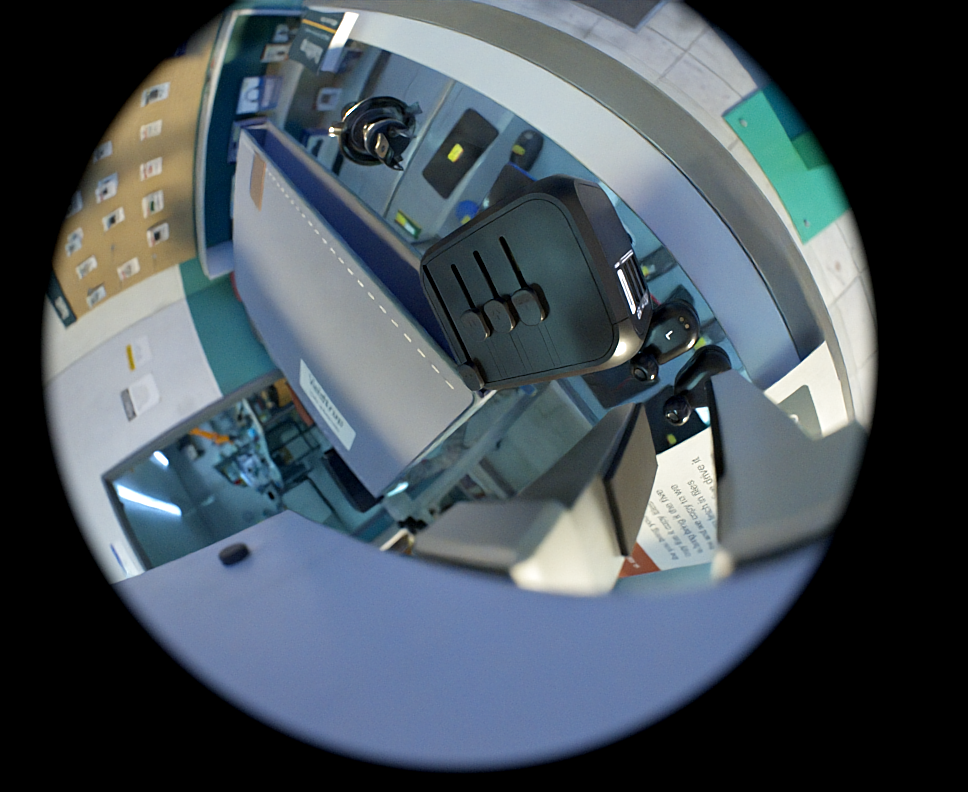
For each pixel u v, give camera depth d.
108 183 0.502
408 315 0.155
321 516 5.788
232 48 0.556
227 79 0.694
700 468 0.111
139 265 1.041
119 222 0.739
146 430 1.083
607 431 0.058
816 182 0.318
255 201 0.227
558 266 0.081
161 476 3.476
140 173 0.680
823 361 0.056
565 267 0.080
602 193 0.095
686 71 0.453
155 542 1.835
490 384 0.115
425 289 0.116
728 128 0.476
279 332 0.298
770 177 0.448
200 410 1.347
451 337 0.118
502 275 0.093
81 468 0.642
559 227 0.076
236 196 0.265
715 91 0.430
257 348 1.737
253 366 1.669
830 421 0.056
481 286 0.100
